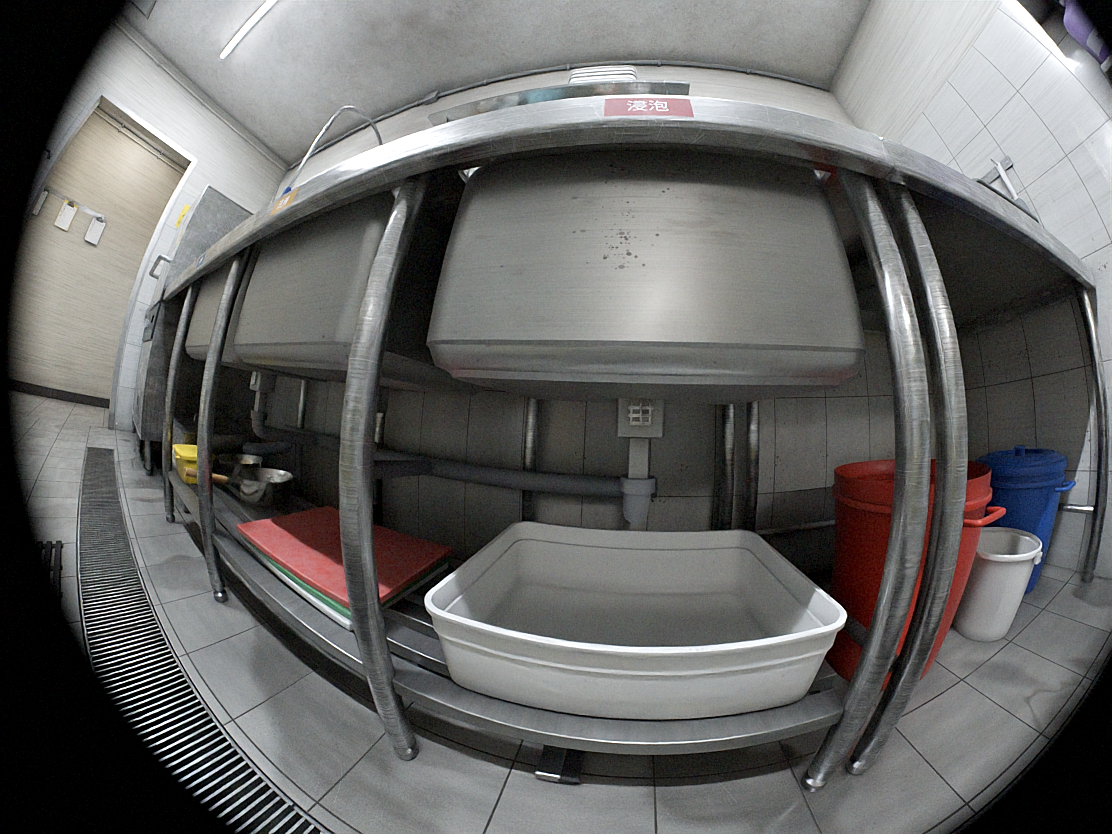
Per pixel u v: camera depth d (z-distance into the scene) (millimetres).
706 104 228
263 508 439
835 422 784
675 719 179
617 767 183
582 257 270
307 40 672
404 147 261
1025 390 367
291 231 359
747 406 768
